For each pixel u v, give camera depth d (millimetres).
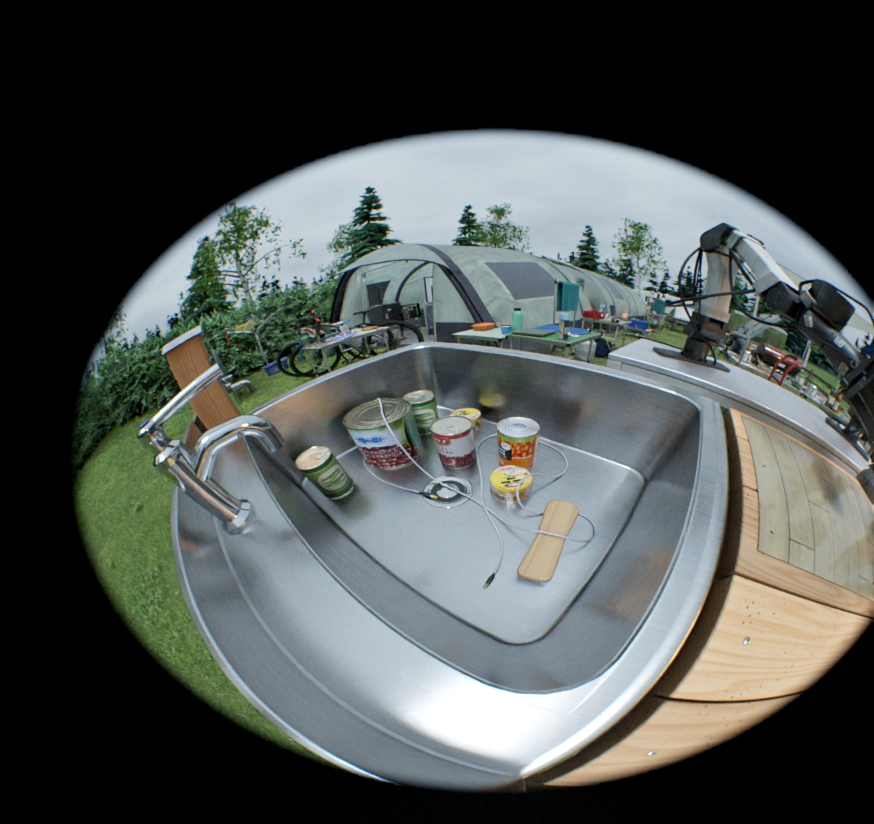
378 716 50
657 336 5299
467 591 314
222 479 205
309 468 377
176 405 82
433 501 447
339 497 452
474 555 362
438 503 443
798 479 181
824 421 280
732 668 54
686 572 128
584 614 210
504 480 433
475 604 297
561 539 338
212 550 115
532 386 507
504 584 323
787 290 94
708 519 159
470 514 425
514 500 438
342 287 3158
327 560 155
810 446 246
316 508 396
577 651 135
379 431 434
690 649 89
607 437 488
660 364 396
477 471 507
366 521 411
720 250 162
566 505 386
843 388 88
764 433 261
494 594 310
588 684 75
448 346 554
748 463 212
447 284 2382
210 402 339
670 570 133
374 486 478
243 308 3011
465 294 2278
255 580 118
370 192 3468
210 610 55
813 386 951
